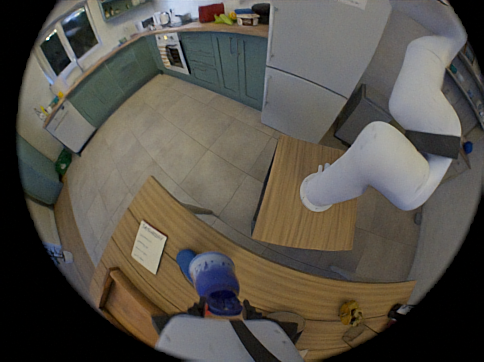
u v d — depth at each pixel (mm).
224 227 882
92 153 1138
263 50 875
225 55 1092
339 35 471
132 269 174
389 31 542
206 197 1012
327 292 170
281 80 891
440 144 68
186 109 1566
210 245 270
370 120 931
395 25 466
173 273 205
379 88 962
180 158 1201
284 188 384
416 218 667
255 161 1204
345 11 362
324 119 923
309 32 547
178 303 143
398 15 384
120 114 1562
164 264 216
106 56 1019
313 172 411
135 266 185
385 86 901
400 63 650
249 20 751
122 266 166
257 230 316
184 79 1895
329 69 642
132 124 1440
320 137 1077
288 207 352
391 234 678
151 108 1599
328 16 429
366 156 140
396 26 465
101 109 1312
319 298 162
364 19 336
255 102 1362
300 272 224
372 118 906
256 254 265
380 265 518
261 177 1122
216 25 878
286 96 973
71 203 628
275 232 312
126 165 1109
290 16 526
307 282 202
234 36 886
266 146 1291
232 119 1473
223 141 1316
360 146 155
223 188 1062
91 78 961
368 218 839
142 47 1512
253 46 894
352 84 616
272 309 156
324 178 269
